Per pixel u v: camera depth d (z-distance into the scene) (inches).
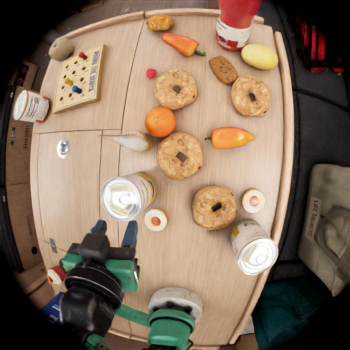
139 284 16.60
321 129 22.25
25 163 45.63
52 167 16.59
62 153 16.26
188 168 14.06
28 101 11.93
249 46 11.61
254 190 13.97
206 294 15.93
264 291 23.30
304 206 23.73
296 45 21.11
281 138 13.99
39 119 15.04
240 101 13.06
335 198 15.99
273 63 11.76
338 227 14.44
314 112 22.34
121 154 15.52
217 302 15.92
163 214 14.89
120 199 11.44
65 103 14.81
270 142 14.14
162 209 15.55
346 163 22.18
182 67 14.31
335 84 20.83
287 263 25.46
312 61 19.09
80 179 16.22
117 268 5.56
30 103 12.32
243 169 14.58
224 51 13.75
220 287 15.71
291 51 21.66
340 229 13.95
